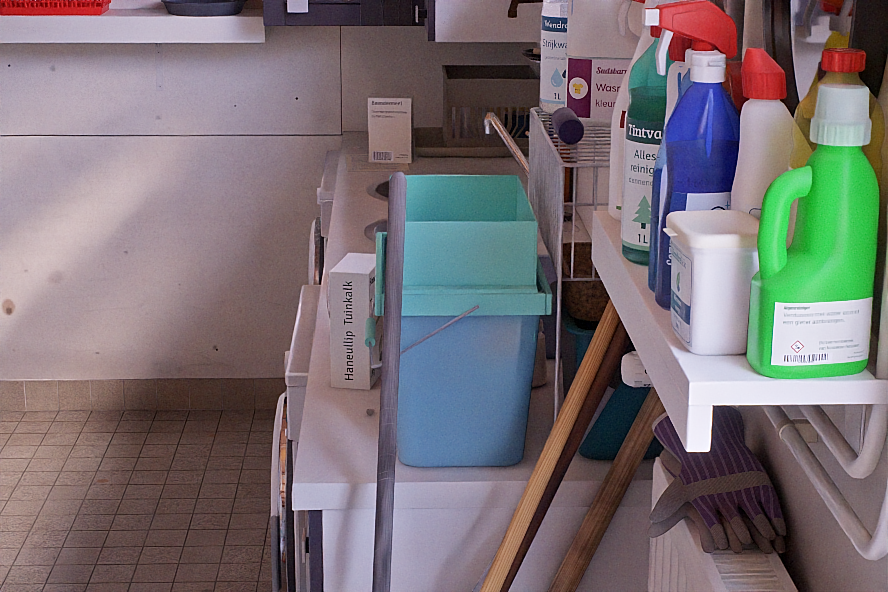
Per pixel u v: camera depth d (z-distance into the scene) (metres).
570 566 2.216
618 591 2.278
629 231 1.735
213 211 4.938
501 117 4.470
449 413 2.229
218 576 3.953
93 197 4.912
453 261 2.168
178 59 4.805
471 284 2.178
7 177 4.886
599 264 1.937
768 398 1.372
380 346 2.641
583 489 2.222
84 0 4.747
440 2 4.094
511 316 2.180
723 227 1.430
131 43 4.787
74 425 4.968
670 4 1.555
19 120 4.839
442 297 2.158
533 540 2.252
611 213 1.949
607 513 2.195
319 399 2.536
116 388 5.079
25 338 5.030
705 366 1.405
